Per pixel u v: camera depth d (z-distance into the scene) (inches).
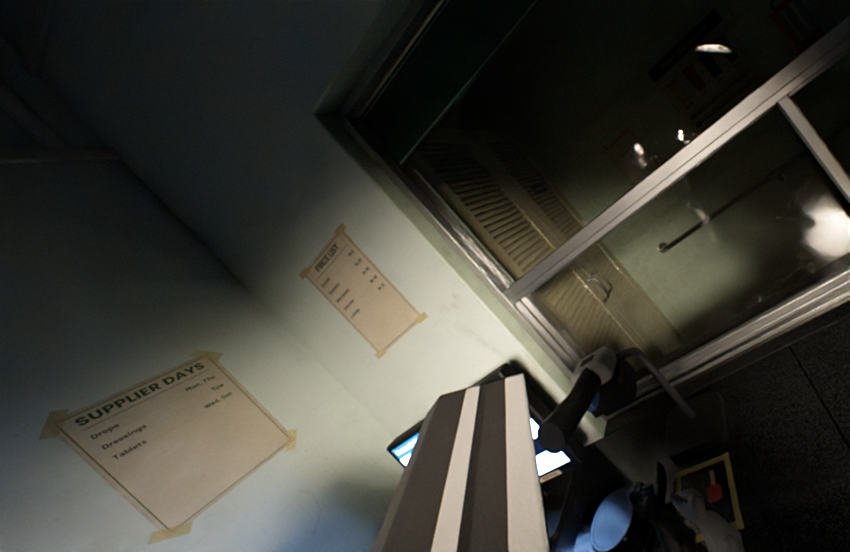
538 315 32.03
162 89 29.74
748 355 26.21
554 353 31.18
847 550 13.09
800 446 17.65
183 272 31.84
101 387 24.61
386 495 33.40
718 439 21.06
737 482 18.35
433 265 29.01
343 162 27.93
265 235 32.18
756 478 17.83
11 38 31.80
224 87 28.29
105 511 21.91
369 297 31.62
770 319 27.37
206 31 27.10
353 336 33.60
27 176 28.00
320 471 30.81
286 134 28.33
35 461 21.15
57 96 32.53
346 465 32.45
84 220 28.97
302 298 33.58
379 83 28.26
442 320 30.56
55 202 28.32
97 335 25.86
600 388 17.40
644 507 16.22
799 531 14.64
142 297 28.85
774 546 14.80
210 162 31.00
